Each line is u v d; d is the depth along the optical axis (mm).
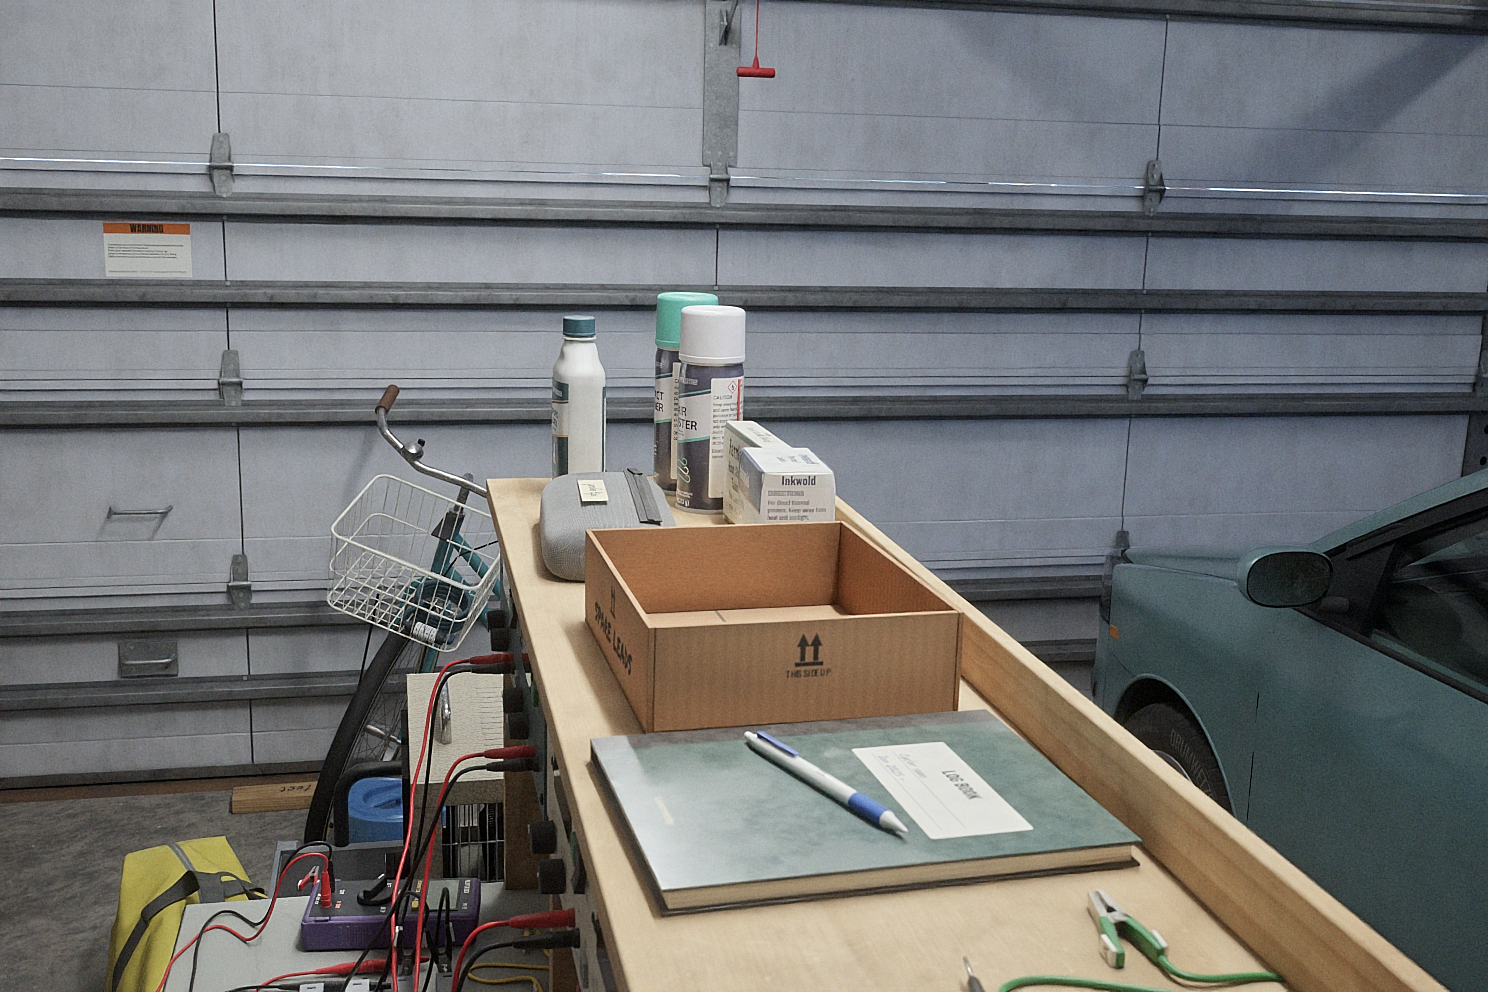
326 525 4059
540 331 4070
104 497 3924
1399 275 4575
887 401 4302
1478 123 4523
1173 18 4238
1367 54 4401
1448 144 4508
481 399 4059
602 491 1342
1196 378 4495
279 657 4109
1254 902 700
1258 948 697
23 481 3873
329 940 1566
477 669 1423
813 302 4143
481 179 3935
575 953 975
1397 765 2380
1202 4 4195
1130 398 4461
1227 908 723
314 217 3867
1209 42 4291
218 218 3819
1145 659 3220
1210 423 4553
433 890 1625
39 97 3680
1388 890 2414
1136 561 3428
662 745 885
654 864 739
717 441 1484
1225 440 4576
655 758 866
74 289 3739
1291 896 671
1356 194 4472
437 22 3844
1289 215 4440
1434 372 4661
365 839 3132
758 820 791
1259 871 695
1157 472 4551
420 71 3860
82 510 3919
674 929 707
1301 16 4265
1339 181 4458
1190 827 755
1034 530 4495
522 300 3975
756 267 4154
